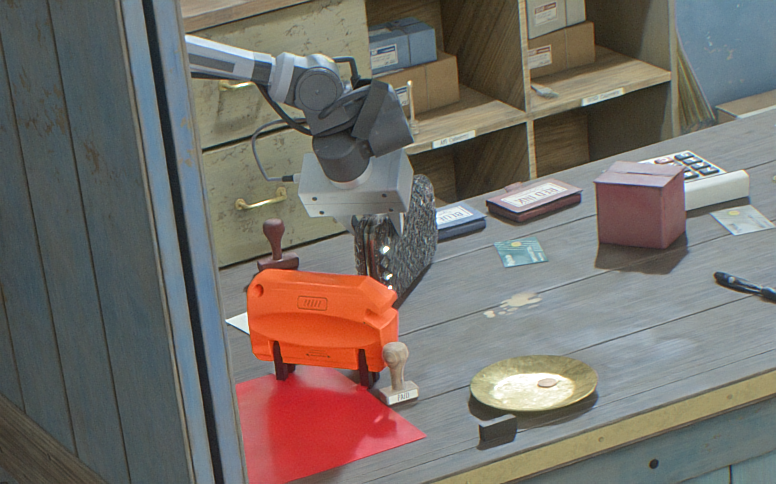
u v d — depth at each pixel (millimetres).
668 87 4375
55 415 1767
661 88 4401
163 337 1482
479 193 4573
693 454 2297
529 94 4256
